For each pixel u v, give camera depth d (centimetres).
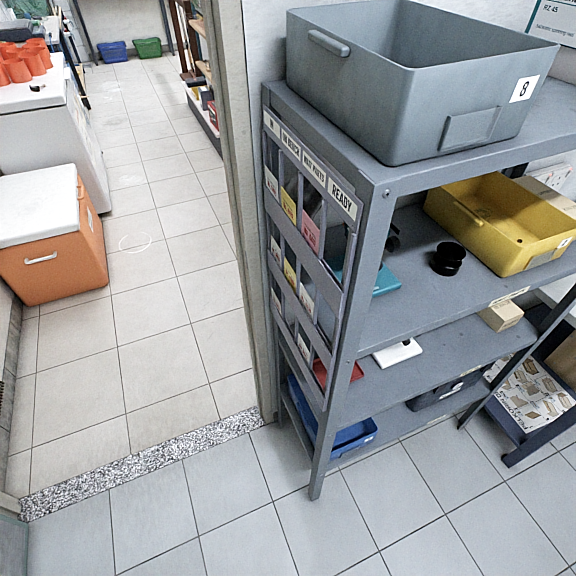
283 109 55.7
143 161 327.5
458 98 37.2
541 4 57.8
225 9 52.4
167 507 141.0
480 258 80.4
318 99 50.0
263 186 73.0
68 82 251.6
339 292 52.8
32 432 161.8
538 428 143.8
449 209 84.8
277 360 120.4
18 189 210.4
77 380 178.9
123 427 162.7
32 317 206.6
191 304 211.5
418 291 75.0
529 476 146.6
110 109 410.2
